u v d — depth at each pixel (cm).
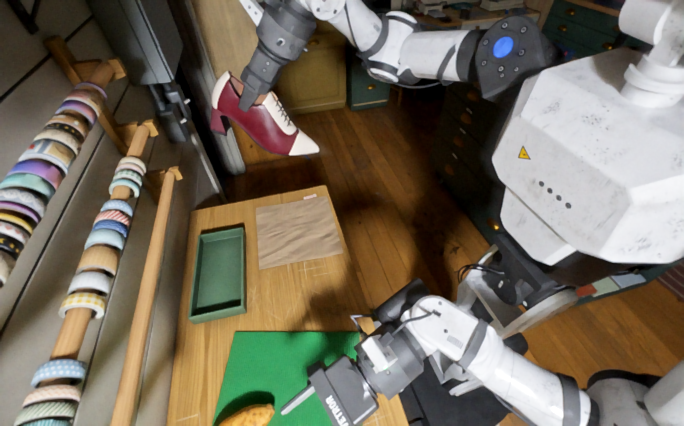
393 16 63.5
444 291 168.8
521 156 42.5
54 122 36.0
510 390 39.4
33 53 43.2
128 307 52.9
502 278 63.7
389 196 221.9
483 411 115.7
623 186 30.7
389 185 230.1
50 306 37.2
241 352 64.8
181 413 57.7
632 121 31.3
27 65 41.6
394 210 212.1
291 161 253.2
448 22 266.8
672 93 30.0
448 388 110.6
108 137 57.8
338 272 78.3
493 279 67.3
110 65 50.1
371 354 34.7
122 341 49.3
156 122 83.0
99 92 44.9
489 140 161.0
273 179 237.8
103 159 54.7
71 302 32.5
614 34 233.5
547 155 38.3
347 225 203.5
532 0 294.5
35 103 41.6
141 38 66.4
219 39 181.2
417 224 202.8
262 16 50.7
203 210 94.7
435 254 186.0
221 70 193.8
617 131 32.0
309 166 248.1
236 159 232.3
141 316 44.4
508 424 126.5
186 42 168.0
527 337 150.7
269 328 68.6
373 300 166.0
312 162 251.7
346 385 42.4
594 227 35.2
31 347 33.6
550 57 48.6
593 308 160.2
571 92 36.3
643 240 32.2
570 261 42.8
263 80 54.9
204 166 122.7
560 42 276.4
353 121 295.0
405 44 63.5
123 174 47.6
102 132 56.2
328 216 91.8
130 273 55.6
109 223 40.7
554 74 38.6
